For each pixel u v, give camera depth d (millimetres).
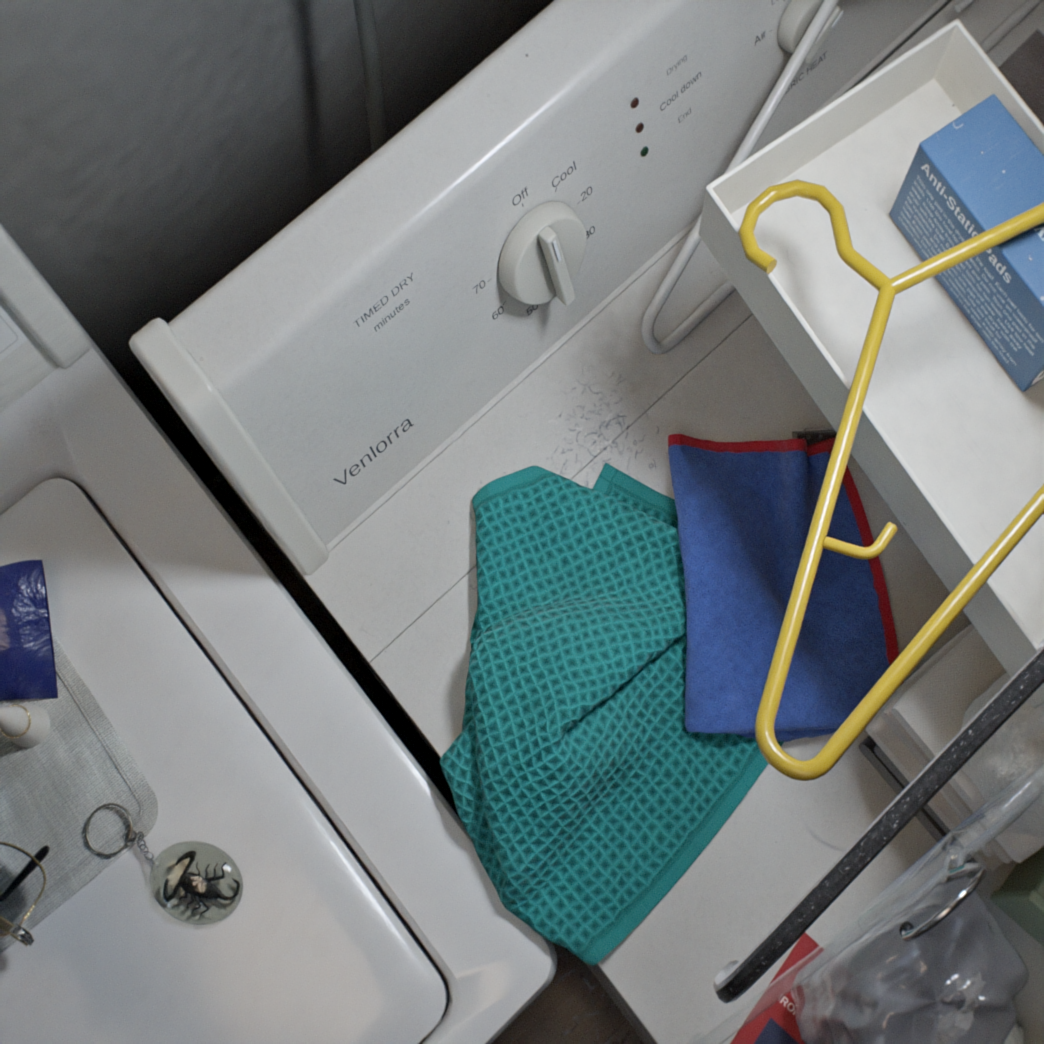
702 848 876
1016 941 865
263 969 867
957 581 714
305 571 918
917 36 1016
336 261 802
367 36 1113
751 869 875
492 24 1465
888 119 804
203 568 930
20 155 1091
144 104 1151
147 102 1152
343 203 808
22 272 903
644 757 882
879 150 799
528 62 830
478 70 829
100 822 886
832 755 599
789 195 735
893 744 834
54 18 1011
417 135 818
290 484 869
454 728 898
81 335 953
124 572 929
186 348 784
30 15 993
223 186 1323
